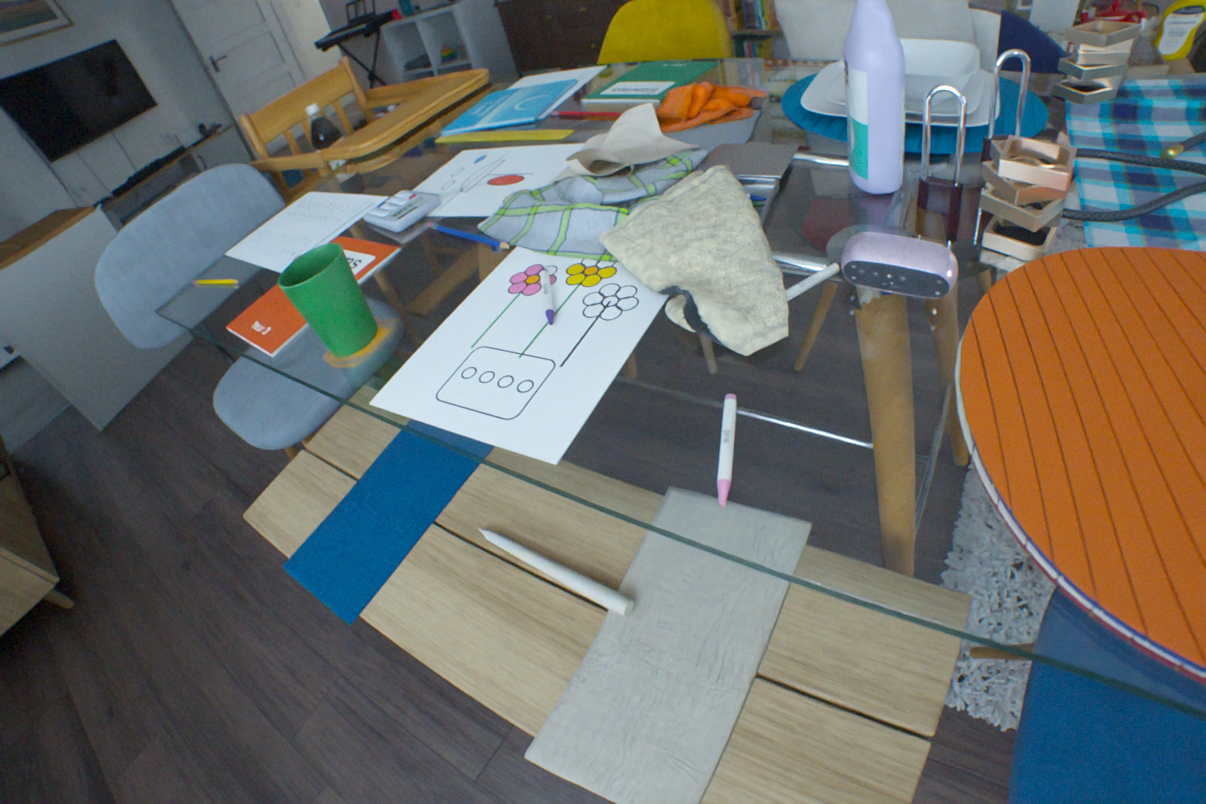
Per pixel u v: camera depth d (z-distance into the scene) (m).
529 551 0.711
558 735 0.556
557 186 0.729
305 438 1.156
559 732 0.558
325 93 1.443
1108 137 0.567
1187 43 1.296
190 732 1.083
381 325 0.615
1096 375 0.332
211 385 2.130
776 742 0.503
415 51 3.770
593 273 0.582
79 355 2.025
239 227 1.232
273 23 4.448
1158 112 0.578
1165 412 0.298
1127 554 0.249
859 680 0.523
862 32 0.475
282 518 0.872
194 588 1.394
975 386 0.356
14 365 3.178
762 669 0.560
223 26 4.094
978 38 0.991
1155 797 0.368
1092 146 0.560
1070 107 0.625
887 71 0.476
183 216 1.126
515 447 0.442
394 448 0.920
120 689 1.199
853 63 0.495
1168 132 0.547
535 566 0.699
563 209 0.642
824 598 0.596
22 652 1.356
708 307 0.462
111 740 1.101
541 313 0.555
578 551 0.716
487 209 0.753
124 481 1.837
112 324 2.129
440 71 3.602
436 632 0.676
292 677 1.150
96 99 3.530
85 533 1.682
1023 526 0.281
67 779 1.052
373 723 1.044
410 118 1.132
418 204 0.792
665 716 0.548
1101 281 0.389
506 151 0.898
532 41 3.041
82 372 2.048
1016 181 0.433
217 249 1.203
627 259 0.560
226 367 2.195
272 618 1.276
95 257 2.009
